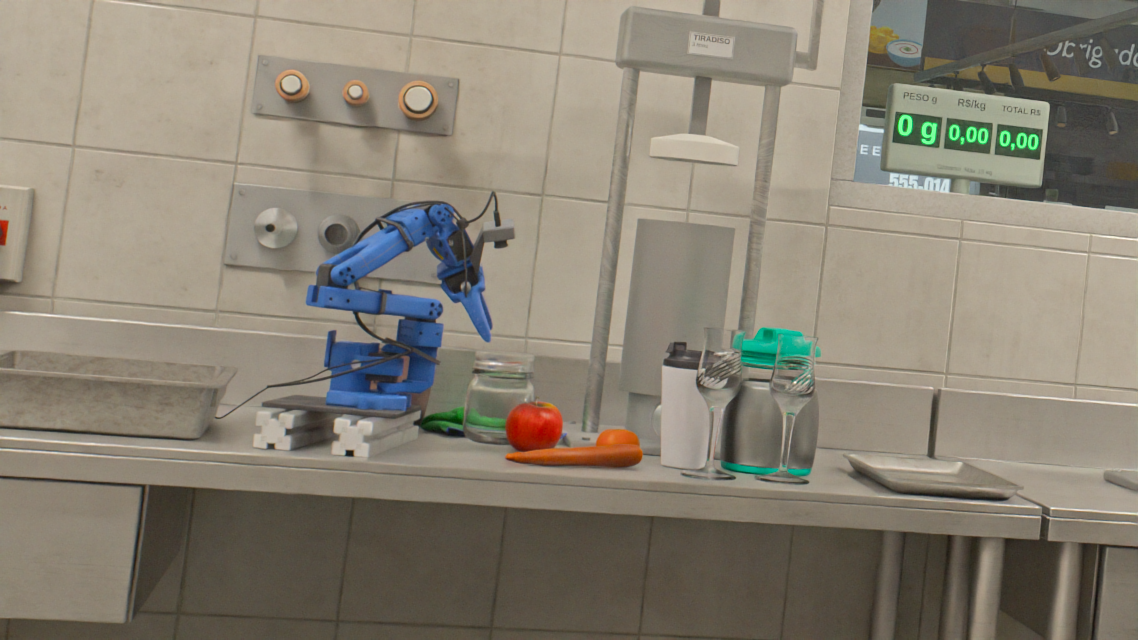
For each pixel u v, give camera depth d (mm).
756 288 2938
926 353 3187
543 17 3038
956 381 3199
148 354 2849
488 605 2984
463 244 2542
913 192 3228
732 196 3109
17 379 2330
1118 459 3251
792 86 3142
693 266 2858
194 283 2886
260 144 2918
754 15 3129
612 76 3064
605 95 3060
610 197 2886
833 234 3152
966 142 3441
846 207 3160
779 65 2923
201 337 2869
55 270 2836
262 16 2926
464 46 3004
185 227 2886
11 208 2786
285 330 2919
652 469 2578
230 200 2905
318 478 2345
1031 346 3236
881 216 3174
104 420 2360
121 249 2861
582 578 3024
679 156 2870
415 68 2983
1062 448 3225
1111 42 22932
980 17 22504
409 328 2547
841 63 3165
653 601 3052
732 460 2648
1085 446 3237
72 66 2851
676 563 3064
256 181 2915
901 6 22239
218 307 2895
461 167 2997
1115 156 22942
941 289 3198
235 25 2915
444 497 2384
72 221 2844
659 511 2454
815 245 3143
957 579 3120
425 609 2959
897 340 3174
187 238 2886
